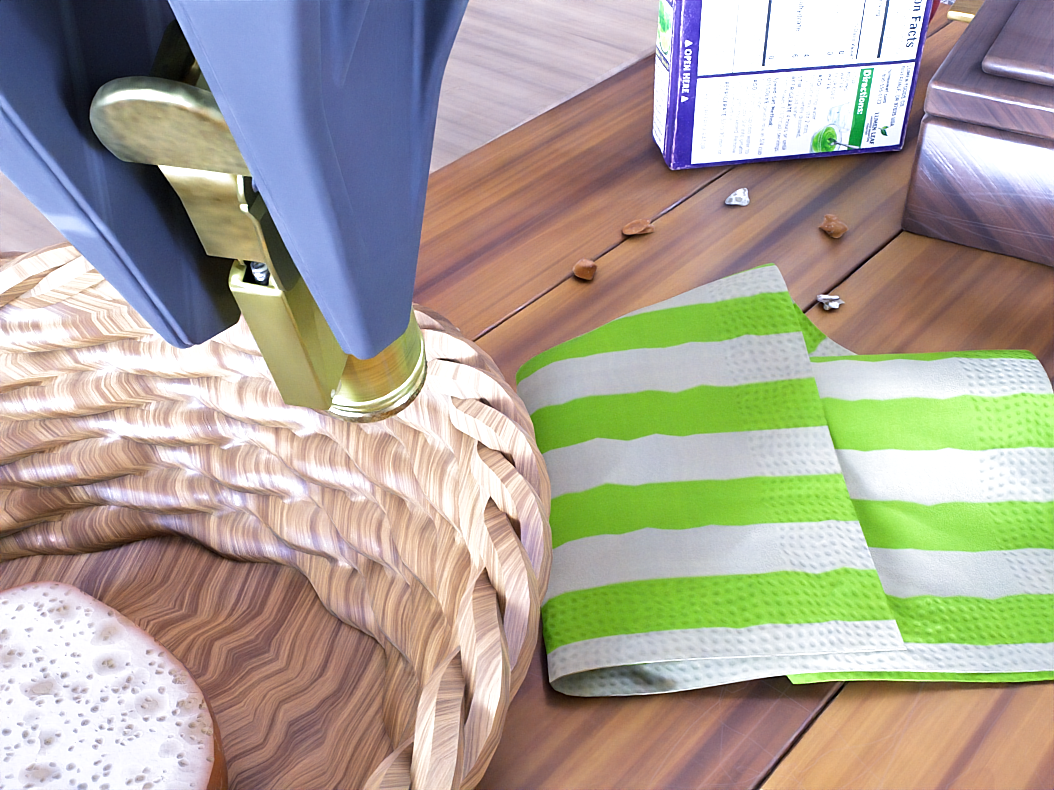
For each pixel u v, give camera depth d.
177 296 0.135
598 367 0.328
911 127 0.482
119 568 0.296
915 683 0.280
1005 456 0.321
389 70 0.125
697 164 0.454
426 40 0.131
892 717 0.273
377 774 0.178
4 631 0.261
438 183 0.449
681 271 0.406
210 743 0.240
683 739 0.268
